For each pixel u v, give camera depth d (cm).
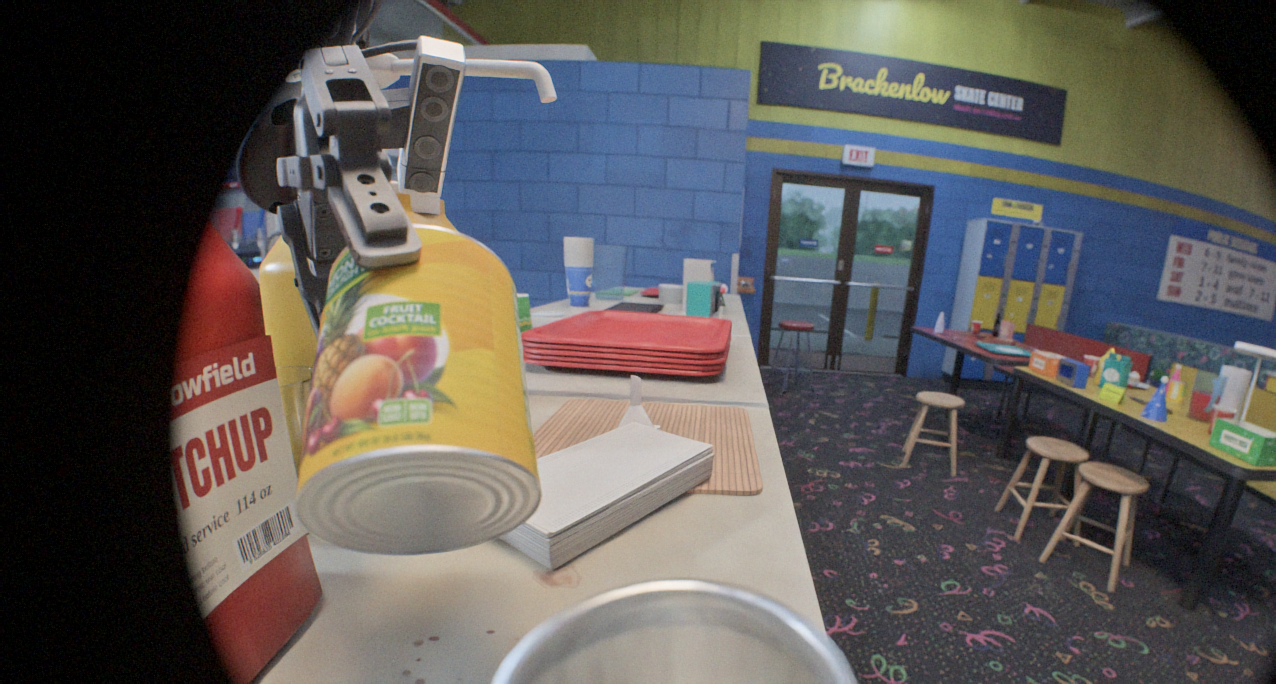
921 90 498.2
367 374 14.1
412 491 14.8
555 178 335.7
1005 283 522.9
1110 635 172.6
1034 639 170.4
